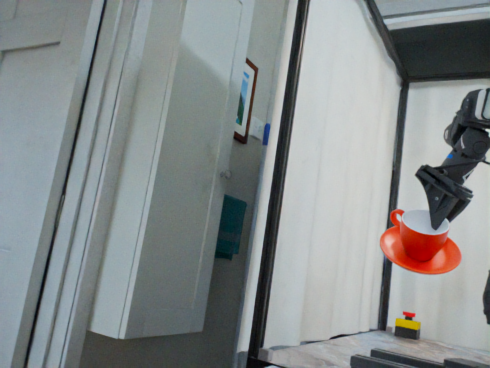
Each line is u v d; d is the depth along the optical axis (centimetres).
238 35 159.5
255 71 195.7
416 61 284.0
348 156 130.3
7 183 141.6
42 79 145.0
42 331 122.9
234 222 174.1
